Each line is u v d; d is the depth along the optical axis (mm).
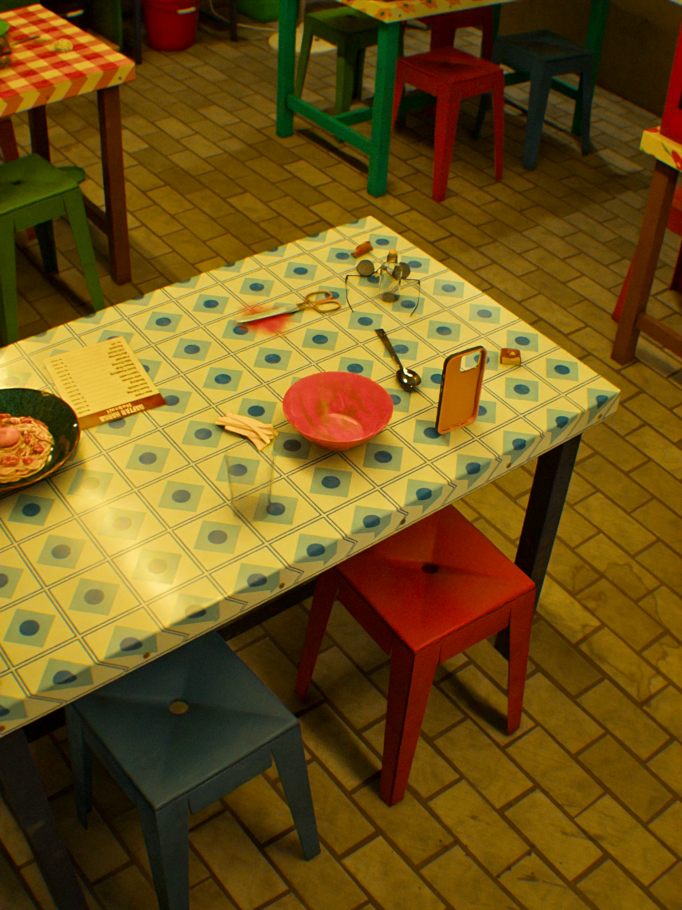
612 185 4001
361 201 3769
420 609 1822
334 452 1671
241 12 5199
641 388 3060
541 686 2263
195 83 4508
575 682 2274
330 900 1867
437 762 2109
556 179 4004
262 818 1991
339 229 2172
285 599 2176
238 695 1668
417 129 4252
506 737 2162
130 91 4428
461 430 1727
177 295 1966
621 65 4603
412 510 1617
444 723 2181
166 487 1592
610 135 4358
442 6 3383
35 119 3375
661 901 1883
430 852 1955
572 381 1840
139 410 1717
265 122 4227
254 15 5117
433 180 3765
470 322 1952
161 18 4651
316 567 1541
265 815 1996
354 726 2165
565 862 1947
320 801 2027
